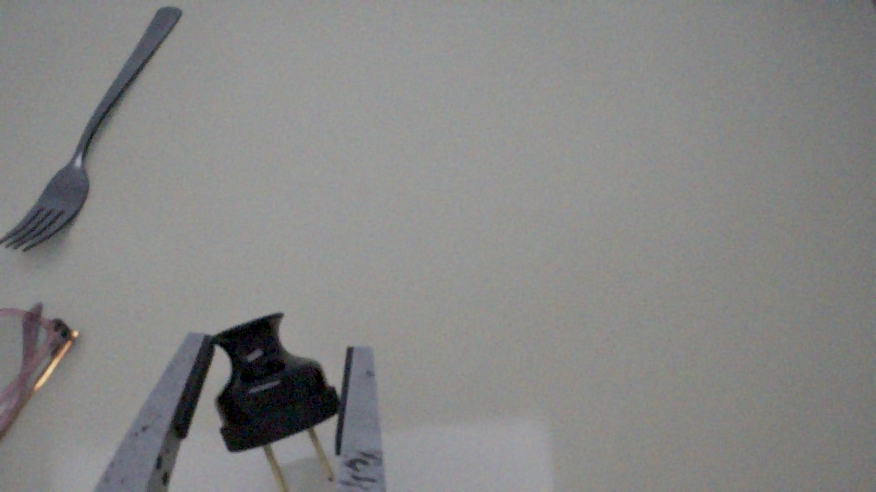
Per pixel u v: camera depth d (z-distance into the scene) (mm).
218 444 232
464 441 238
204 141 310
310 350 255
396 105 329
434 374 253
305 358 159
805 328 271
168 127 315
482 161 312
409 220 291
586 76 351
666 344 264
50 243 274
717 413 248
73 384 239
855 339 269
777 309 276
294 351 254
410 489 228
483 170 309
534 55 357
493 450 237
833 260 294
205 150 307
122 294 263
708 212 304
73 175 291
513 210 297
